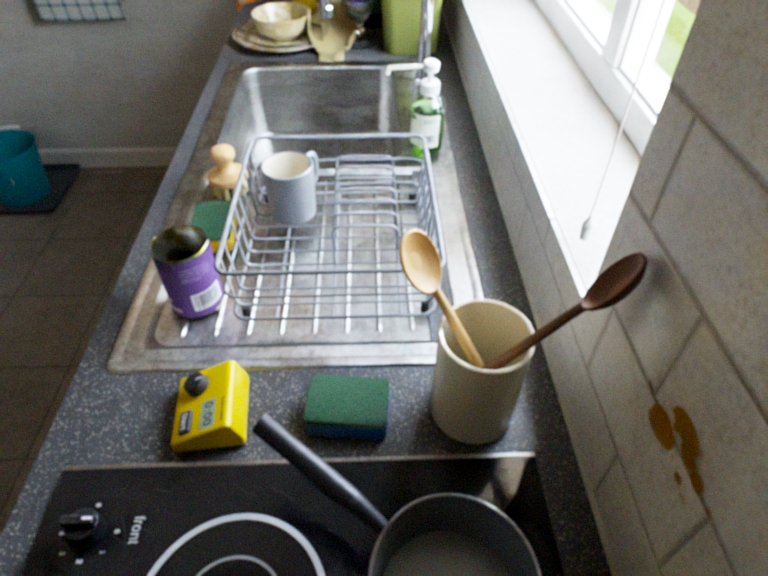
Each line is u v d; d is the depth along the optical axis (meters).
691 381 0.398
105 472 0.595
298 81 1.371
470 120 1.168
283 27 1.390
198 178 1.005
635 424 0.485
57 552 0.536
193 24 2.238
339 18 1.544
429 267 0.550
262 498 0.575
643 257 0.440
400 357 0.711
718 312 0.365
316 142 1.427
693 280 0.393
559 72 1.015
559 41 1.121
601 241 0.669
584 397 0.601
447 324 0.594
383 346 0.726
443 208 0.942
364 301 0.758
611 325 0.529
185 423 0.607
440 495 0.501
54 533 0.549
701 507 0.389
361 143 1.424
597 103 0.927
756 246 0.328
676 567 0.423
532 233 0.782
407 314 0.739
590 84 0.979
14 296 2.045
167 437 0.632
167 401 0.667
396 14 1.334
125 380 0.688
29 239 2.281
